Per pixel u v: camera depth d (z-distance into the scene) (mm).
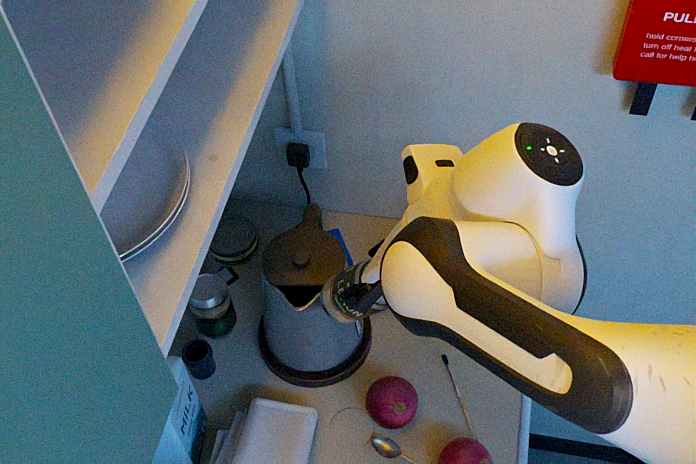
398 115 1218
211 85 821
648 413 490
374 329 1274
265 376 1231
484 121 1192
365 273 874
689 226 1281
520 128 678
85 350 457
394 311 659
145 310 650
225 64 841
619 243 1349
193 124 786
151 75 580
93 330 463
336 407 1192
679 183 1210
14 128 360
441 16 1059
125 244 667
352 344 1195
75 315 440
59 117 556
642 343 505
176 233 699
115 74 582
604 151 1190
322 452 1149
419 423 1169
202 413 1155
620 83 1085
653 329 518
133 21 622
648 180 1219
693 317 1471
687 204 1242
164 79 596
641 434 496
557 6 1011
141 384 545
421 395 1197
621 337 512
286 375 1205
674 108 1100
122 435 524
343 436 1162
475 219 716
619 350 504
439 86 1156
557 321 535
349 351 1197
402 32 1093
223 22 887
